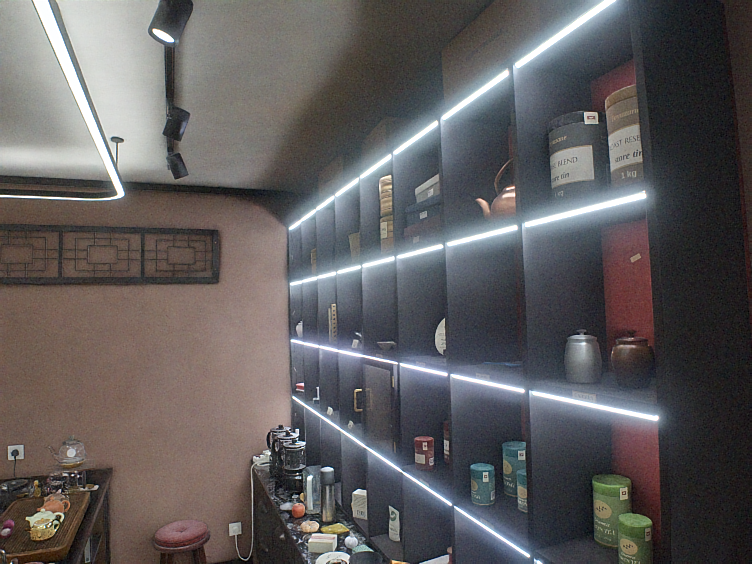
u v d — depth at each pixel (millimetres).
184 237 3397
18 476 2912
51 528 1972
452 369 1522
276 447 3316
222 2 1387
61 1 1333
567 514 1213
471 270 1590
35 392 2983
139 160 2809
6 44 1528
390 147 1945
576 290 1270
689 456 863
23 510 2276
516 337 1643
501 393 1605
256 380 3525
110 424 3138
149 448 3219
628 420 1235
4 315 2944
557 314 1240
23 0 1314
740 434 927
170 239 3345
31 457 2948
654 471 1162
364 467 2579
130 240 3260
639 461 1202
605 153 1125
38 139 2393
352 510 2477
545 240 1240
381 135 2070
